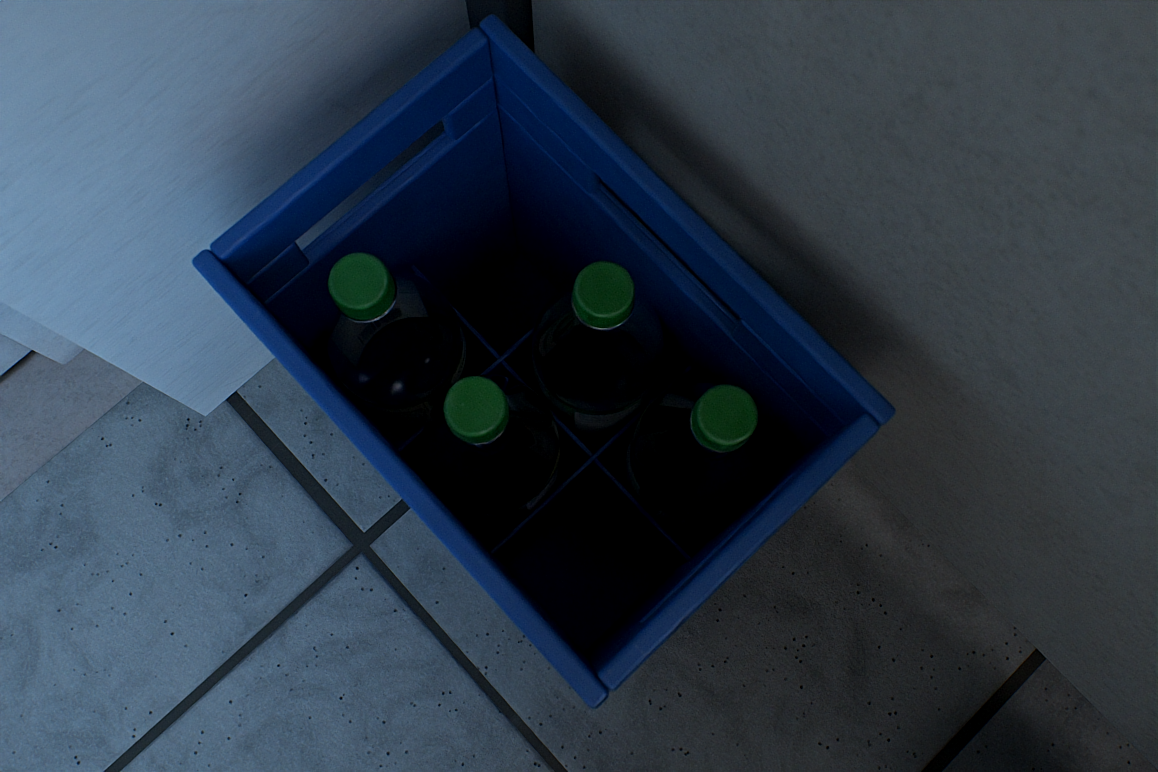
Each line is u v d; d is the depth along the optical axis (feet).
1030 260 1.311
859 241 1.628
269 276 1.849
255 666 2.602
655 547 2.452
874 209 1.523
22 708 2.575
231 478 2.704
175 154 1.791
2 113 1.437
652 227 1.820
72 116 1.540
